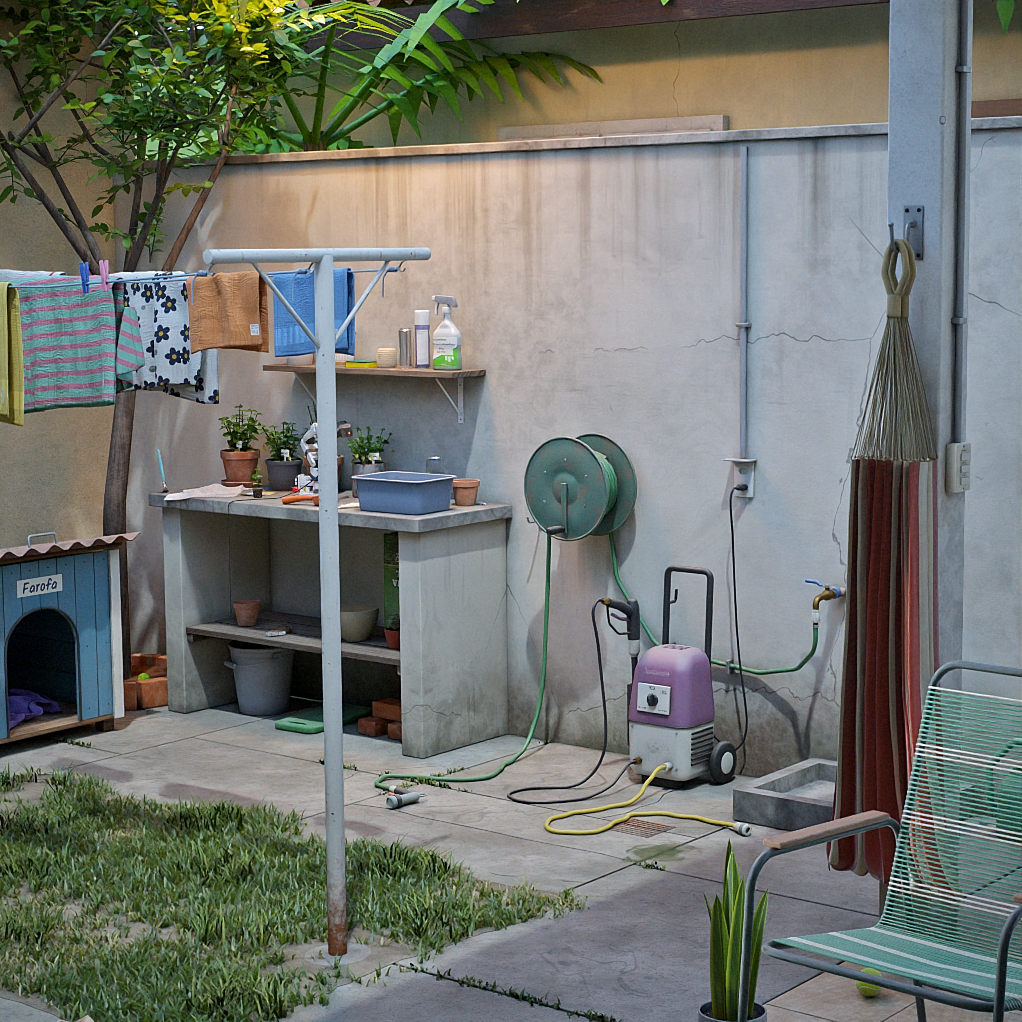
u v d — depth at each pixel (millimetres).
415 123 8926
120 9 7367
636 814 6556
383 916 5530
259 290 5259
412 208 7722
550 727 7566
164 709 8161
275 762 7300
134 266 7874
